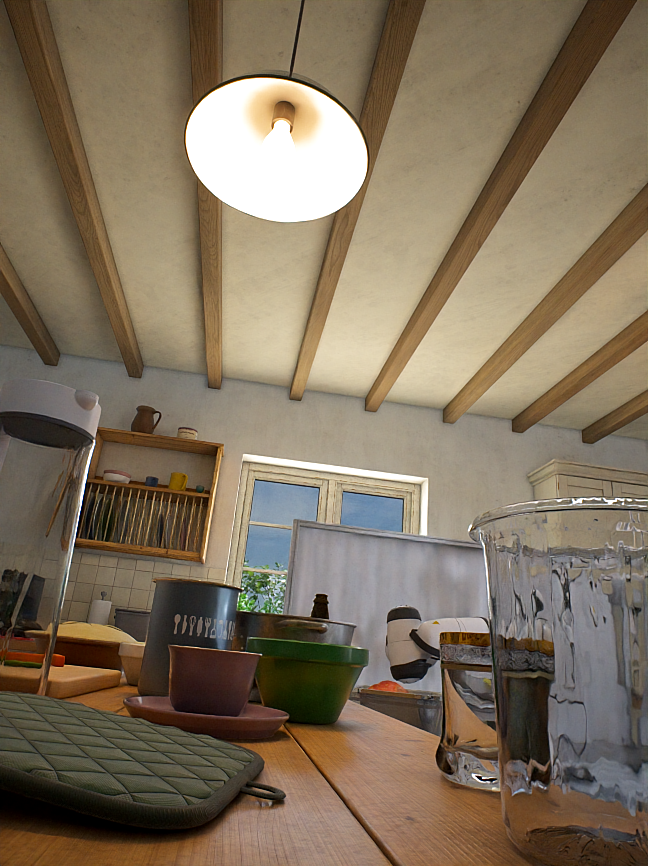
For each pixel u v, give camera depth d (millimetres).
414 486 3958
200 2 1506
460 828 273
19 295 2988
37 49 1665
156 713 478
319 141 1160
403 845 240
